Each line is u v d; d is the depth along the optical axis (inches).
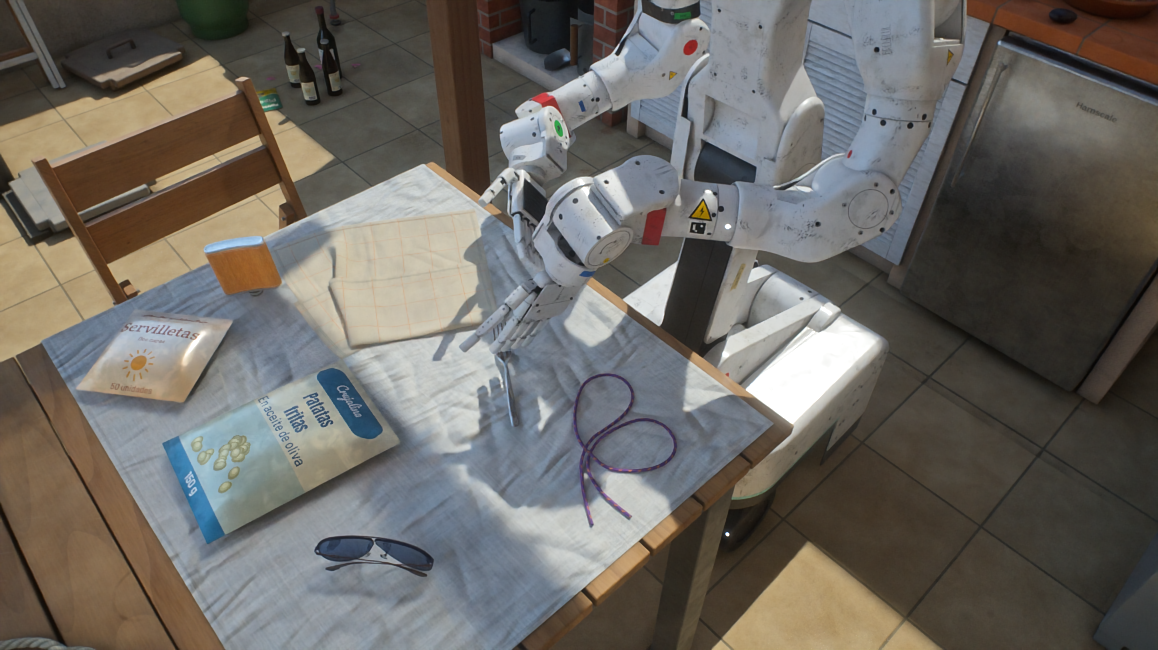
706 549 51.72
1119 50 66.33
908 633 67.02
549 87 129.68
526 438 45.00
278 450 41.79
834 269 99.83
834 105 90.96
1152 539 73.43
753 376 67.37
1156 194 68.45
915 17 36.63
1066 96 70.22
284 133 120.30
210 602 37.90
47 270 97.95
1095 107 68.85
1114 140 68.96
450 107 81.77
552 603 38.15
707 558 53.11
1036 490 77.16
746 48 46.75
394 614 37.65
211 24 138.98
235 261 50.40
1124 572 71.06
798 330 71.25
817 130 50.89
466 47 77.63
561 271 41.98
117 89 128.51
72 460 45.90
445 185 61.89
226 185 64.58
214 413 45.94
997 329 86.70
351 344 49.41
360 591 38.43
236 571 39.05
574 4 127.92
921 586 70.03
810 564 71.46
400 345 49.91
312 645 36.53
